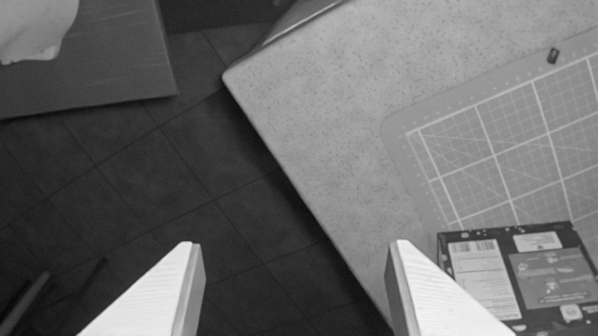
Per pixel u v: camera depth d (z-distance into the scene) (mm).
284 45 362
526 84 349
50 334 1445
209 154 1484
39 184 1641
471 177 396
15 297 1829
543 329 306
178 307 96
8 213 1743
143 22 549
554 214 403
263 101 388
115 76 590
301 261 1657
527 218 409
